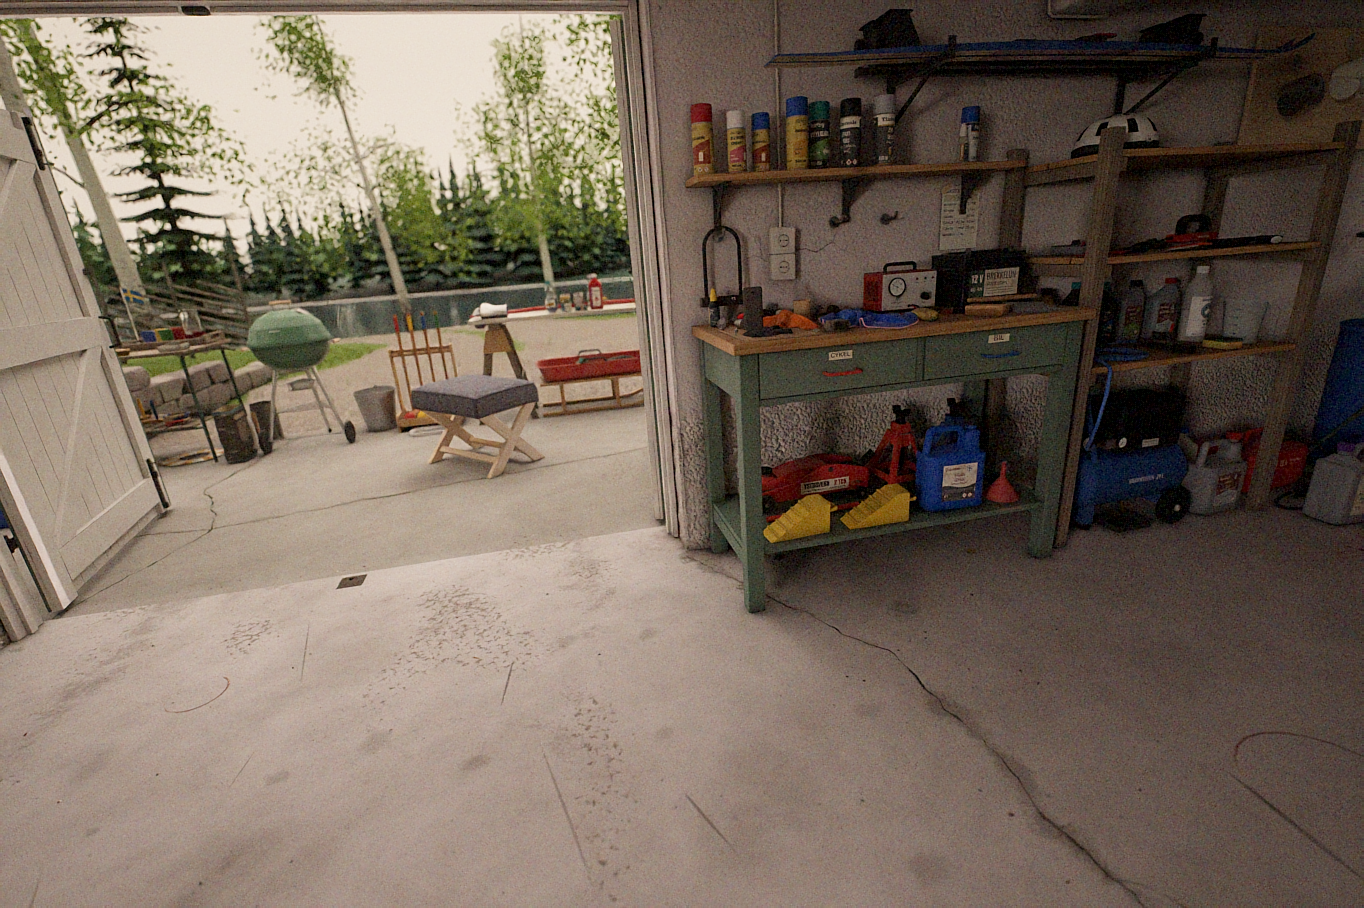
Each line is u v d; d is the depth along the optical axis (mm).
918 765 1338
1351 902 1007
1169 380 2628
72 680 1828
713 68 1880
